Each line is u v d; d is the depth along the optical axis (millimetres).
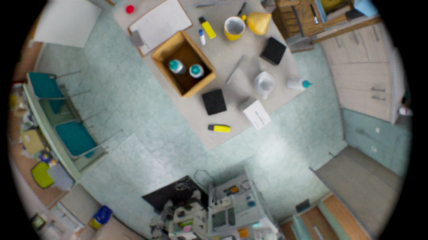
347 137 1343
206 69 581
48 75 769
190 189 1826
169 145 1583
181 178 1757
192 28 517
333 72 1093
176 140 1555
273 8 879
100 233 1740
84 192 2011
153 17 489
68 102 1331
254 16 420
